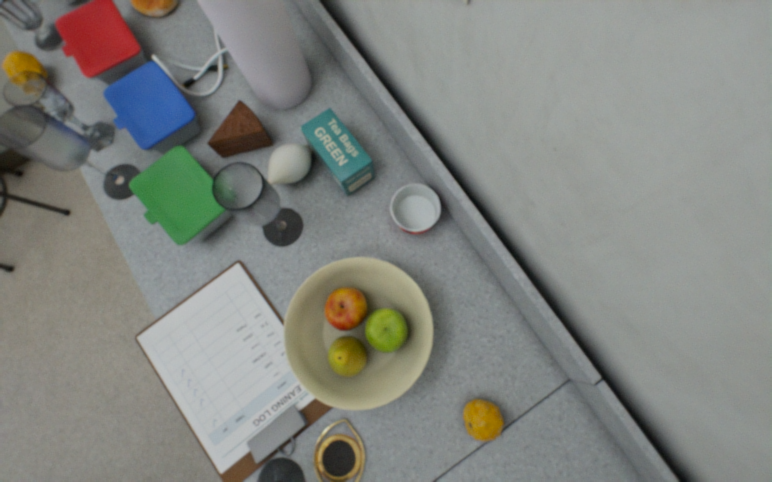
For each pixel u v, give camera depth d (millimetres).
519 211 589
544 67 363
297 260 749
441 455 665
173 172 726
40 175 1766
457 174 733
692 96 255
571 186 434
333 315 644
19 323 1606
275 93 772
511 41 383
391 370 673
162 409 1523
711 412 442
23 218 1717
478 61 454
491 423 614
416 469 660
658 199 332
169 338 709
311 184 786
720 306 339
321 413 680
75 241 1690
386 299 716
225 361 699
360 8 680
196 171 723
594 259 478
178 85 796
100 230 1702
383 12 606
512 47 387
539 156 457
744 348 342
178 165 729
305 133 727
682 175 297
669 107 274
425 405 685
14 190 1749
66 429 1508
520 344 709
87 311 1617
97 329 1599
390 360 690
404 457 665
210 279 740
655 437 617
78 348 1581
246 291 729
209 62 836
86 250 1680
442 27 480
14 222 1712
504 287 721
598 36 292
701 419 469
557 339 626
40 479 1466
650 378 523
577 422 677
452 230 762
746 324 325
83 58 785
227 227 765
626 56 281
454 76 526
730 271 308
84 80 848
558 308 670
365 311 664
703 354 396
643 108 294
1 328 1602
